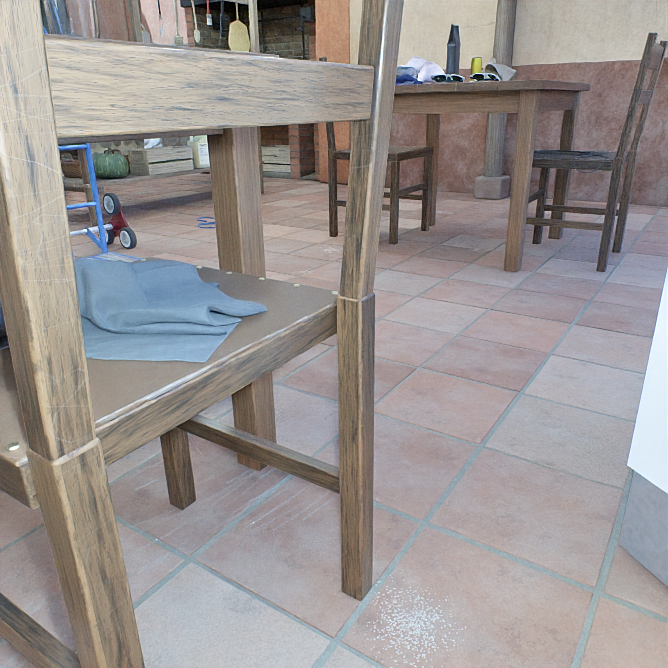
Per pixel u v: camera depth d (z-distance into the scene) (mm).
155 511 1023
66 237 327
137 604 835
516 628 782
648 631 774
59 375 350
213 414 1345
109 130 338
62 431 364
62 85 307
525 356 1619
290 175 5660
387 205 2891
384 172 619
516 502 1029
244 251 965
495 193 4195
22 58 280
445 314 1953
